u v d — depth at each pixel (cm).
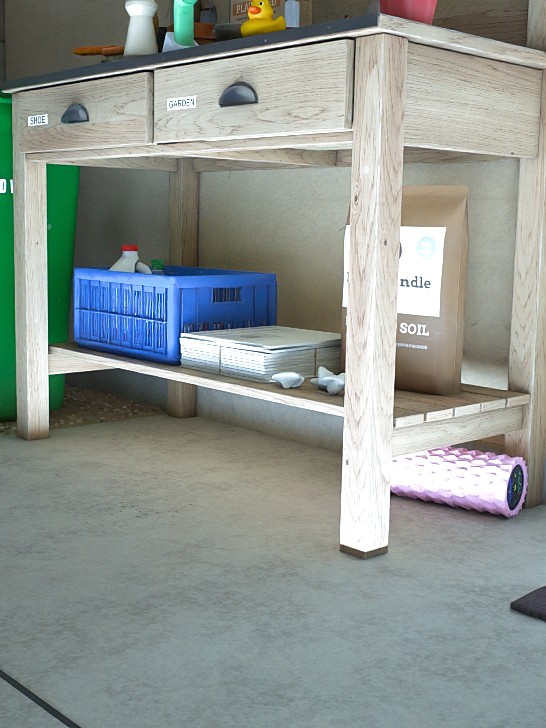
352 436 166.6
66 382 338.7
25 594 148.6
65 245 272.0
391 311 163.8
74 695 117.6
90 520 185.6
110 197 310.4
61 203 268.7
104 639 133.4
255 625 139.1
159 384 298.8
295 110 168.1
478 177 208.6
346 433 167.6
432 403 183.2
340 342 214.4
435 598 150.6
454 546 175.2
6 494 201.7
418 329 191.5
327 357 212.8
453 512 195.9
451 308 189.5
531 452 197.6
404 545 175.1
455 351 191.8
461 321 192.1
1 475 216.3
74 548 169.7
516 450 199.1
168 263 290.9
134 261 244.9
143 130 200.6
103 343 240.9
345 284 205.9
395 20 154.8
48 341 274.2
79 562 162.9
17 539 173.8
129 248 244.8
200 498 201.9
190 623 139.3
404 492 203.1
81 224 324.1
